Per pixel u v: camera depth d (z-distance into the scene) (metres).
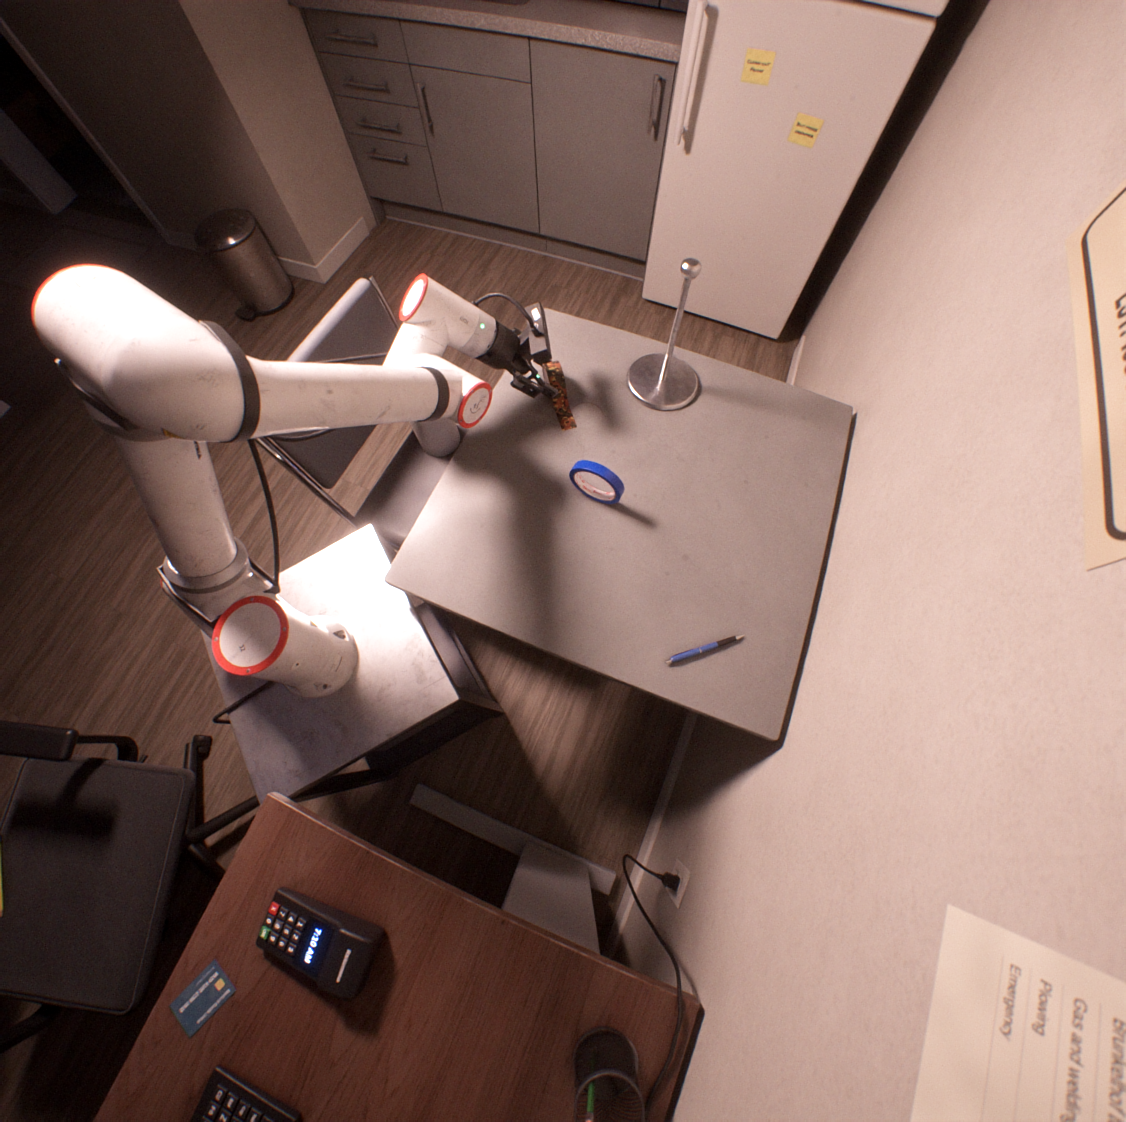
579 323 1.042
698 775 1.107
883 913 0.389
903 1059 0.309
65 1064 1.090
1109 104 0.461
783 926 0.523
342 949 0.580
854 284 1.358
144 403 0.390
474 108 1.630
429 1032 0.586
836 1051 0.368
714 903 0.726
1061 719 0.304
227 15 1.329
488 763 1.390
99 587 1.595
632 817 1.332
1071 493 0.364
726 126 1.324
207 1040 0.578
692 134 1.379
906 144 1.286
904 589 0.567
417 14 1.384
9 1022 1.120
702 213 1.588
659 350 1.012
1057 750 0.299
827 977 0.419
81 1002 0.803
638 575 0.827
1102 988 0.219
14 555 1.644
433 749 1.283
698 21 1.093
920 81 1.367
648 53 1.276
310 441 0.933
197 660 1.500
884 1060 0.322
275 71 1.535
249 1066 0.568
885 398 0.840
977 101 0.847
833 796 0.541
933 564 0.525
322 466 0.984
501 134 1.684
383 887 0.653
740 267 1.712
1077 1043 0.219
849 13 1.012
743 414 0.950
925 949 0.333
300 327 2.040
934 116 1.100
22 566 1.627
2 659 1.497
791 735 0.720
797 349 1.895
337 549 0.934
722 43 1.155
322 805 1.343
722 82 1.231
